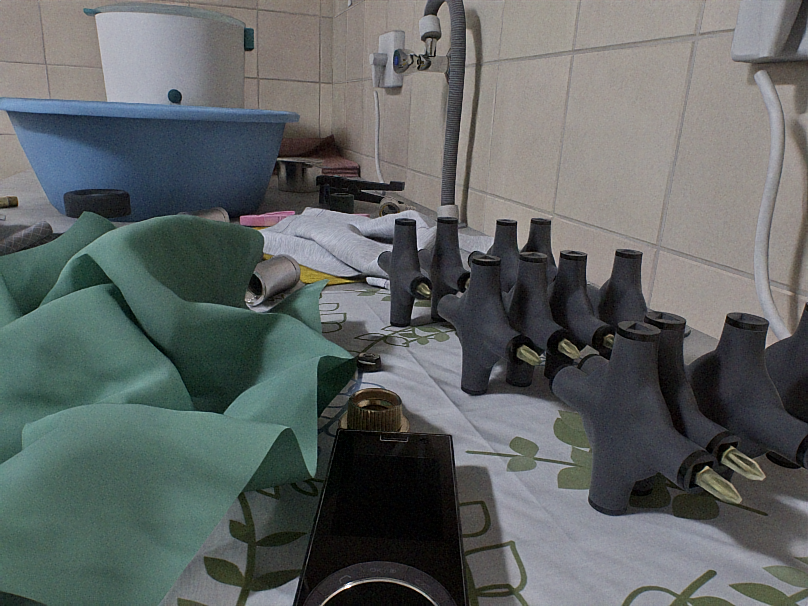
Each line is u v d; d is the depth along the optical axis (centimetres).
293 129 150.8
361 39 123.0
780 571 19.5
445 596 15.5
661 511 22.2
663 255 46.0
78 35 130.8
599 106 52.3
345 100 138.3
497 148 70.2
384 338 37.6
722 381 22.2
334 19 144.6
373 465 21.1
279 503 21.5
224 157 69.1
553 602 17.7
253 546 19.4
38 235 53.5
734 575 19.2
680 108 43.7
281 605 17.1
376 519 18.3
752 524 21.7
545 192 61.1
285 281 44.3
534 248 40.9
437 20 77.4
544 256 30.0
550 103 59.4
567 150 57.1
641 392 19.9
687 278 43.8
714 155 41.0
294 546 19.4
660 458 18.8
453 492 19.8
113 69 102.7
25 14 126.7
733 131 39.5
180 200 69.2
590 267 54.7
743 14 35.9
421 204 94.9
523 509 21.9
